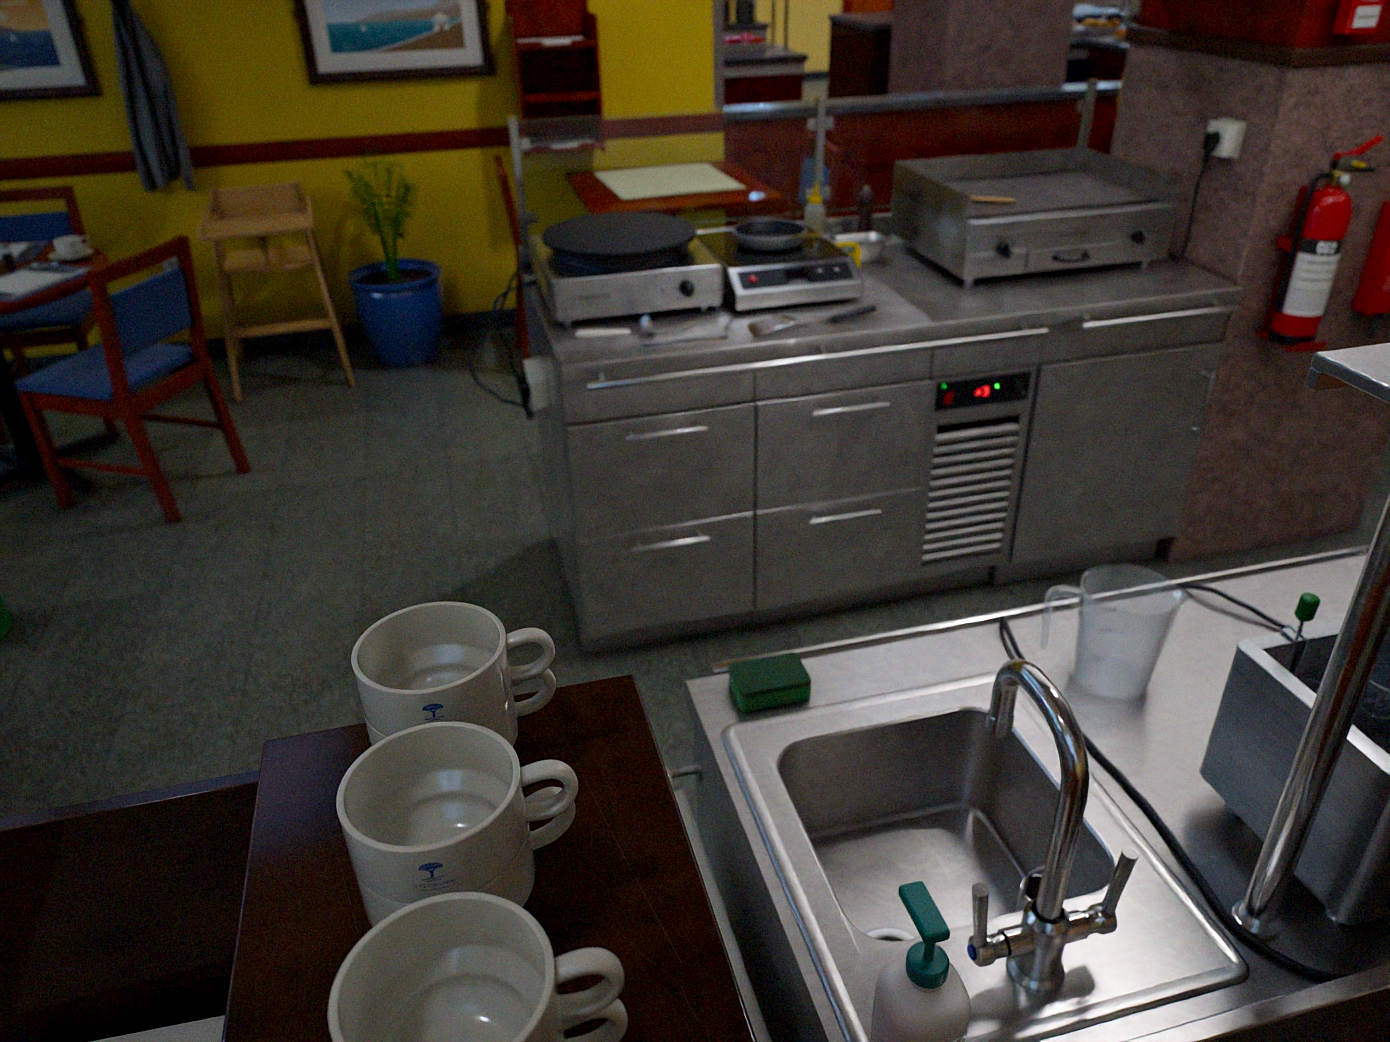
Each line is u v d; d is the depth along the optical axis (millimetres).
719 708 1329
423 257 4919
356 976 411
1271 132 2597
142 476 3493
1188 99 2856
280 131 4504
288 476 3843
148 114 4199
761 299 2610
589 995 421
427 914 433
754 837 1143
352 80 4459
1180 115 2895
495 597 3138
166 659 2904
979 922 922
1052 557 3145
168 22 4208
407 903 472
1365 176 2721
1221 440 3039
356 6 4345
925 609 3045
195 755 2568
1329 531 3353
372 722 571
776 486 2673
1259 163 2648
